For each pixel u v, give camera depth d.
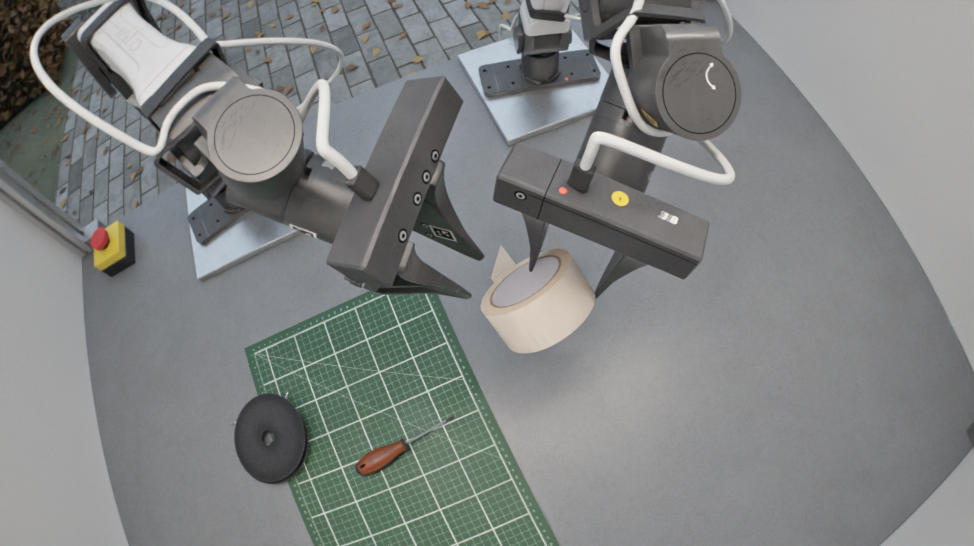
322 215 0.336
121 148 1.971
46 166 1.979
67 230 0.688
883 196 0.760
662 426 0.645
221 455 0.633
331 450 0.637
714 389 0.661
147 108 0.297
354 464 0.630
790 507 0.588
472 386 0.670
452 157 0.810
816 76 0.801
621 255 0.399
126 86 0.427
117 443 0.631
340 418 0.654
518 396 0.667
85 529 0.485
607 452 0.635
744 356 0.676
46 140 2.050
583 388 0.668
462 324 0.706
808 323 0.690
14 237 0.558
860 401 0.639
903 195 0.710
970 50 0.459
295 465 0.607
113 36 0.322
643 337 0.692
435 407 0.660
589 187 0.294
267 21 2.231
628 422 0.649
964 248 0.605
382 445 0.640
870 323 0.685
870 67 0.667
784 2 0.782
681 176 0.789
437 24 2.136
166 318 0.715
